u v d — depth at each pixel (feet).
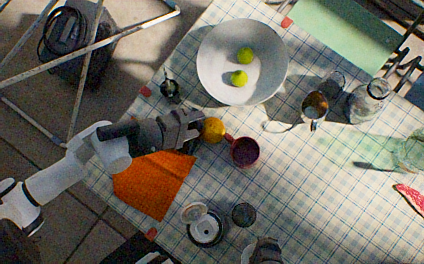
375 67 5.971
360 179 4.847
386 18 7.561
